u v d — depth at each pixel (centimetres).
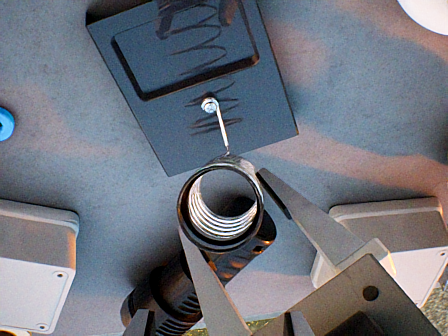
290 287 58.2
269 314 61.1
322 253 29.1
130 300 51.6
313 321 23.9
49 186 44.2
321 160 46.4
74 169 43.4
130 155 43.2
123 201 46.4
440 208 51.0
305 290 59.0
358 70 40.8
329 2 36.7
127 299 52.0
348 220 49.5
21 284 43.7
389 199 51.0
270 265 55.1
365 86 41.9
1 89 37.5
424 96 43.3
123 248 50.4
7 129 38.9
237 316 28.0
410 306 22.6
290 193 31.7
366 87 42.0
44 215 44.9
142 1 34.9
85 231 48.3
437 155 48.1
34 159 42.1
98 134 41.5
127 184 45.2
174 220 48.8
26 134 40.5
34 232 43.8
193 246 32.1
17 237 42.8
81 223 47.5
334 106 42.8
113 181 44.8
